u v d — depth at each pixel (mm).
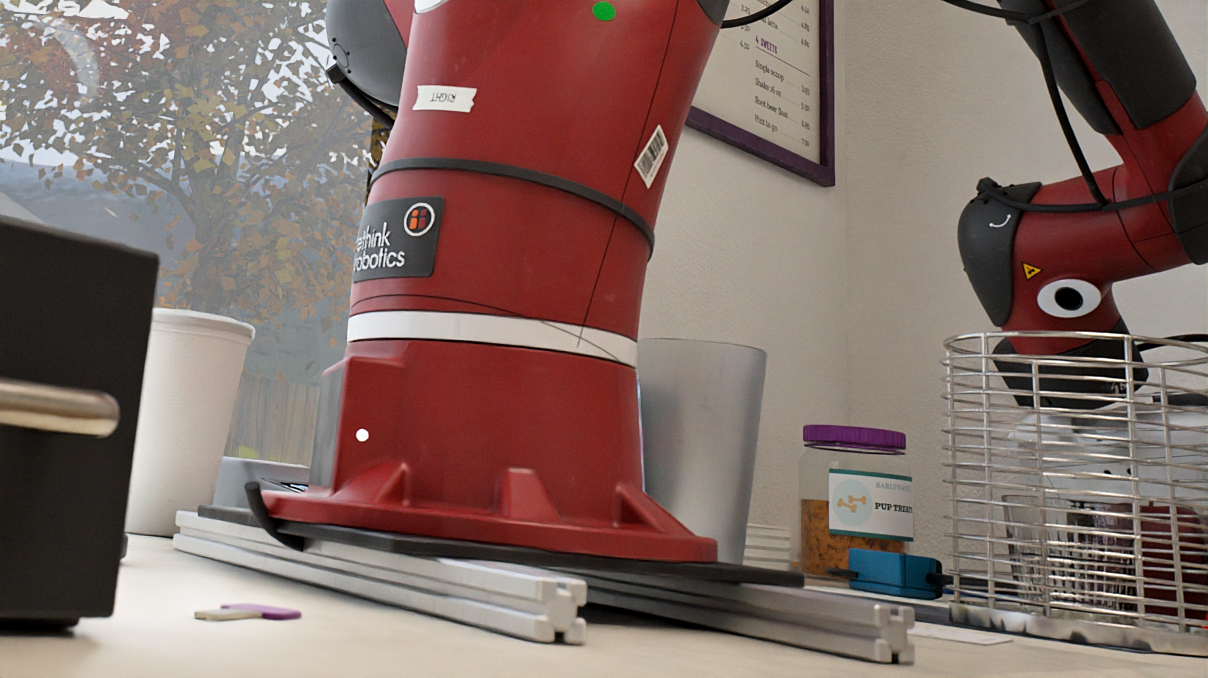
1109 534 770
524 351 600
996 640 703
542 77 639
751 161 1700
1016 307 1115
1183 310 1545
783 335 1697
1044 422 1183
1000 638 723
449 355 604
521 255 611
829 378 1762
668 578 617
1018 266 1103
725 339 1604
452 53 661
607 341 618
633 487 607
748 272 1659
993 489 1636
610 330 621
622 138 634
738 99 1690
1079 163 1032
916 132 1814
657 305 1517
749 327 1644
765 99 1736
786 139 1760
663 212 1550
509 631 467
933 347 1728
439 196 631
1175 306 1552
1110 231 1052
